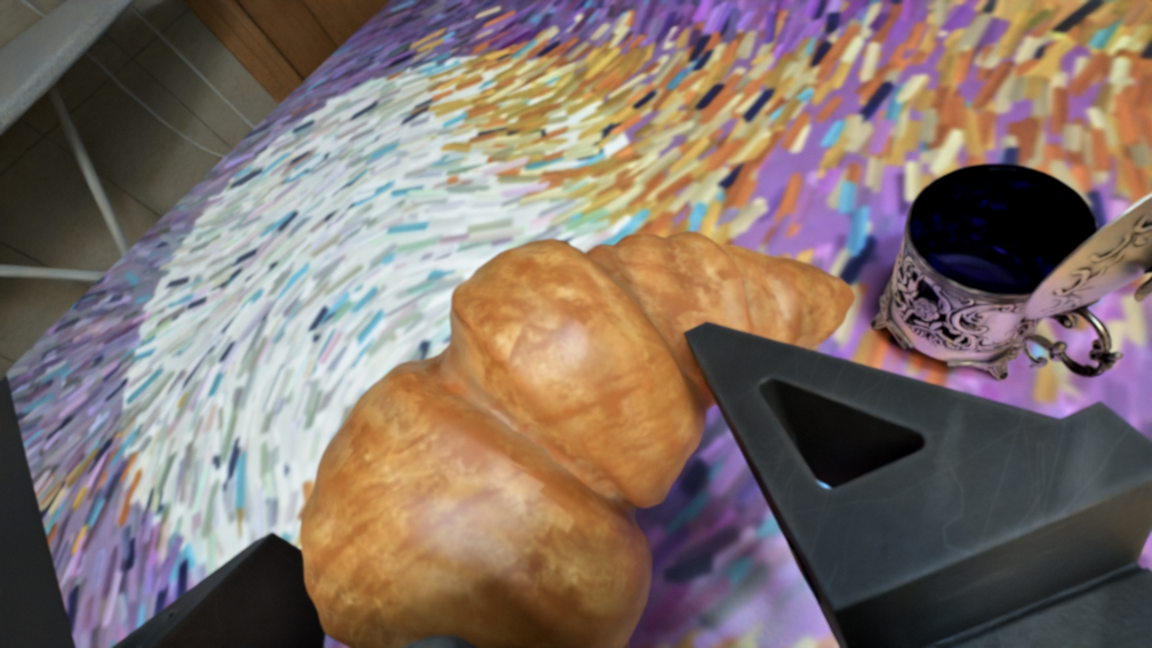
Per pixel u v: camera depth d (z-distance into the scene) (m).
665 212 0.312
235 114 1.403
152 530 0.328
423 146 0.415
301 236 0.413
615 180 0.335
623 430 0.083
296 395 0.340
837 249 0.267
